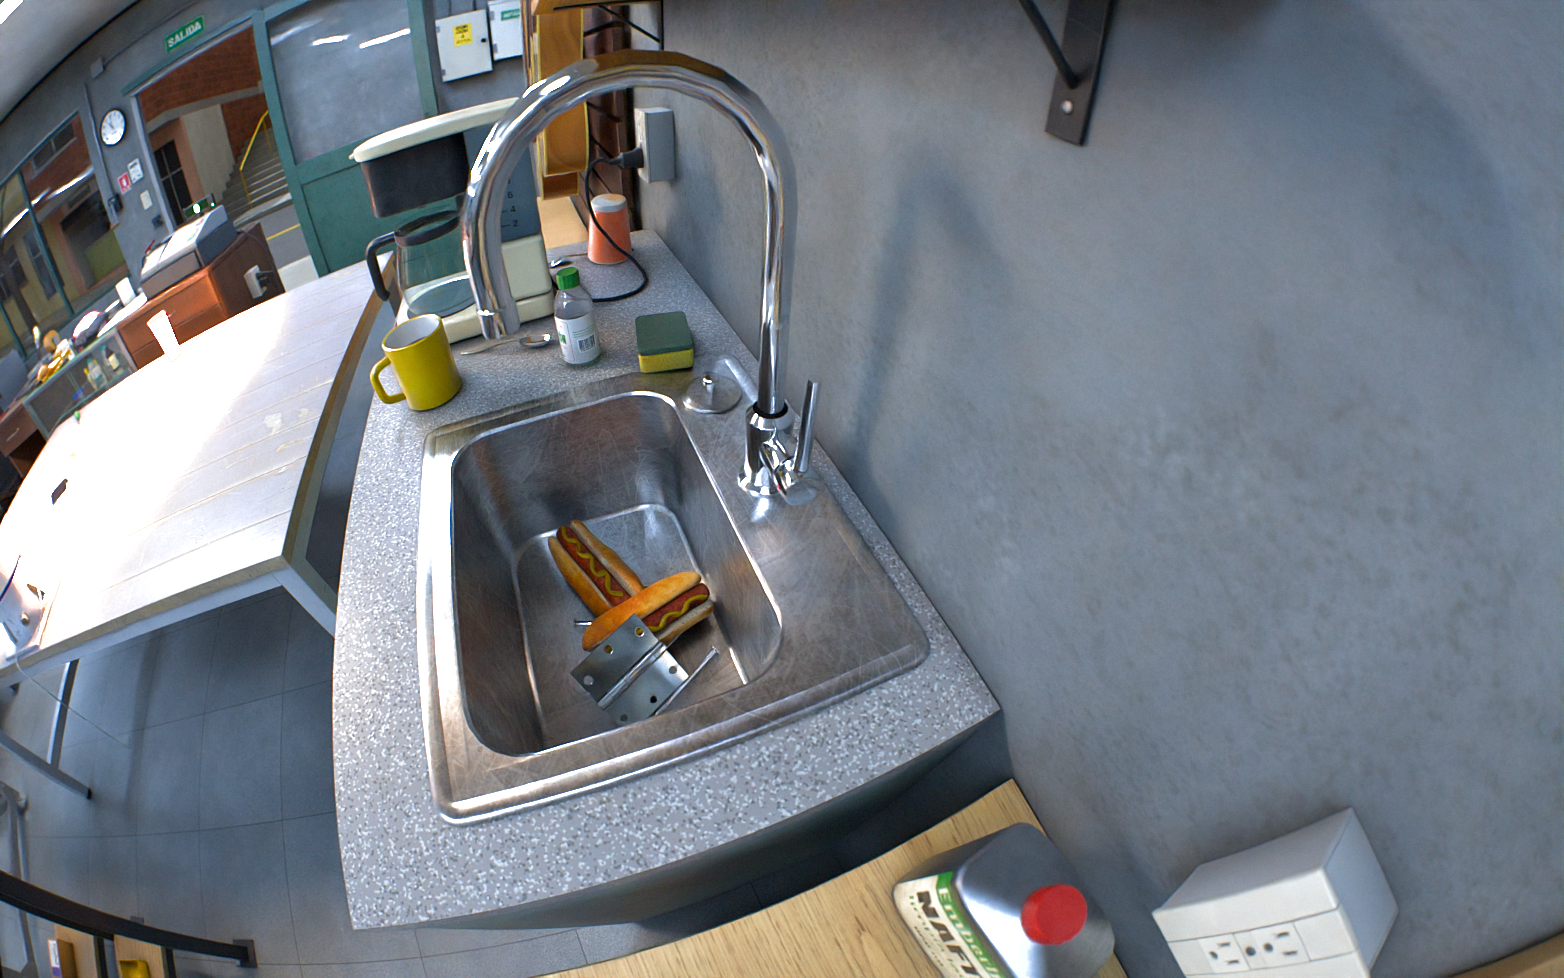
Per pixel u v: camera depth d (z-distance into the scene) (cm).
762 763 33.4
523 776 31.5
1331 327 10.6
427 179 51.6
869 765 33.4
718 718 35.3
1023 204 22.4
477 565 49.7
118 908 47.3
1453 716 6.5
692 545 65.2
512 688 46.7
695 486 56.7
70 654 42.5
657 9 57.6
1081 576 26.3
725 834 30.1
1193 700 19.8
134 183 134.2
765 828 31.1
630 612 53.2
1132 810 24.2
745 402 58.3
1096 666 26.3
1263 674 15.8
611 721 51.3
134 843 65.2
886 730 35.1
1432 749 7.2
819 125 36.0
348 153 207.7
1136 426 20.7
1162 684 21.7
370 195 49.9
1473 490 6.1
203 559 56.5
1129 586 23.1
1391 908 6.6
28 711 68.6
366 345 240.8
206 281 111.4
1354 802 10.5
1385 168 6.3
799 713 35.6
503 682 44.9
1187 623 19.8
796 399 57.1
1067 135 17.9
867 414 44.2
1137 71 13.4
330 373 89.6
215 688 109.2
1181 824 20.5
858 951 27.8
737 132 49.7
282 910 73.4
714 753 33.8
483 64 215.7
